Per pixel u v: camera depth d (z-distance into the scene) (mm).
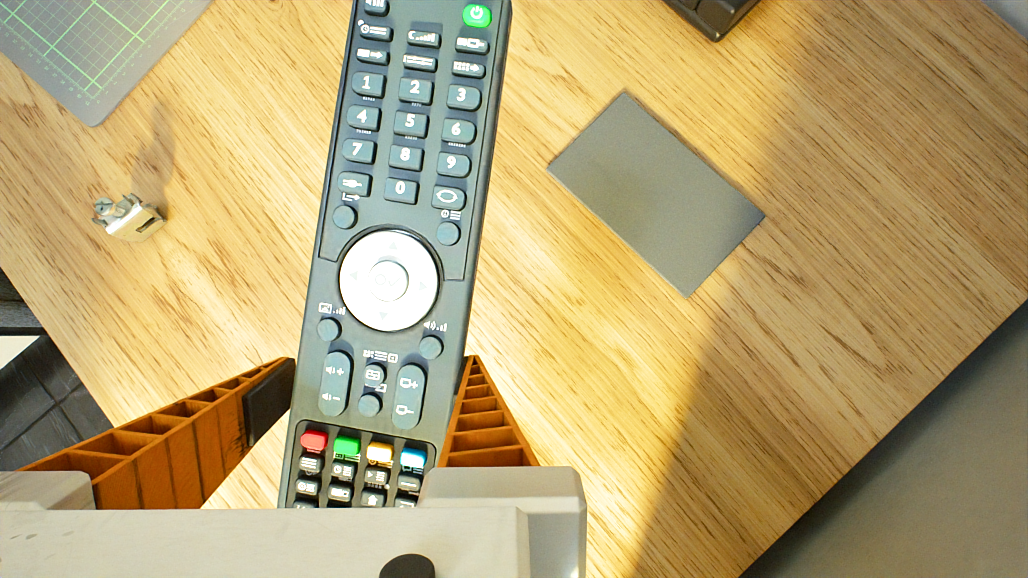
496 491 82
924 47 401
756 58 406
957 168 387
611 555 360
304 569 61
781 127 397
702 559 357
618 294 385
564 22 418
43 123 427
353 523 69
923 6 406
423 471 163
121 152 420
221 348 393
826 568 332
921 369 368
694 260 382
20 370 1174
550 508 80
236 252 403
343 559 62
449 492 82
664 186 391
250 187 410
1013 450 299
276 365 164
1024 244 376
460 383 150
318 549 64
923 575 275
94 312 402
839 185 389
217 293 400
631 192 391
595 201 392
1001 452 304
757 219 384
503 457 104
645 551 359
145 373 393
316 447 163
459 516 70
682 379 374
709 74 406
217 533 67
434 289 159
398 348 162
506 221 397
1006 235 378
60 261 409
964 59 398
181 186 413
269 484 378
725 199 387
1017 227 378
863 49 403
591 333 382
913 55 400
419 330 161
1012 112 391
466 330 162
